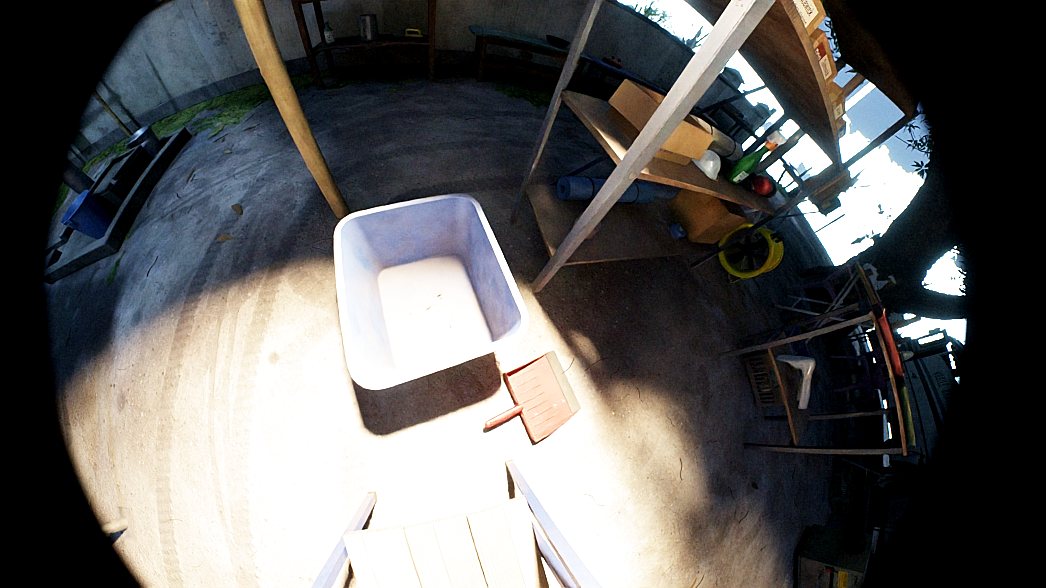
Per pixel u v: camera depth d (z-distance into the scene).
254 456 0.435
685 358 0.918
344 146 0.996
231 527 0.312
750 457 0.776
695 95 0.205
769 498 0.690
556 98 0.481
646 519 0.598
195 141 0.802
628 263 1.063
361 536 0.296
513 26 1.504
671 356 0.903
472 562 0.318
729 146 0.585
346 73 1.406
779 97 0.383
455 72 1.688
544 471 0.625
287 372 0.566
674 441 0.744
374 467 0.531
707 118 2.201
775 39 0.137
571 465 0.647
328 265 0.734
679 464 0.707
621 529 0.573
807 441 0.916
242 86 1.116
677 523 0.600
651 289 1.032
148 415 0.320
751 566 0.509
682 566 0.518
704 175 0.475
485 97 1.517
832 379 1.367
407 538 0.316
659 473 0.680
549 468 0.631
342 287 0.431
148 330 0.416
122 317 0.368
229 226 0.679
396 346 0.652
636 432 0.733
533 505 0.387
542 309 0.852
